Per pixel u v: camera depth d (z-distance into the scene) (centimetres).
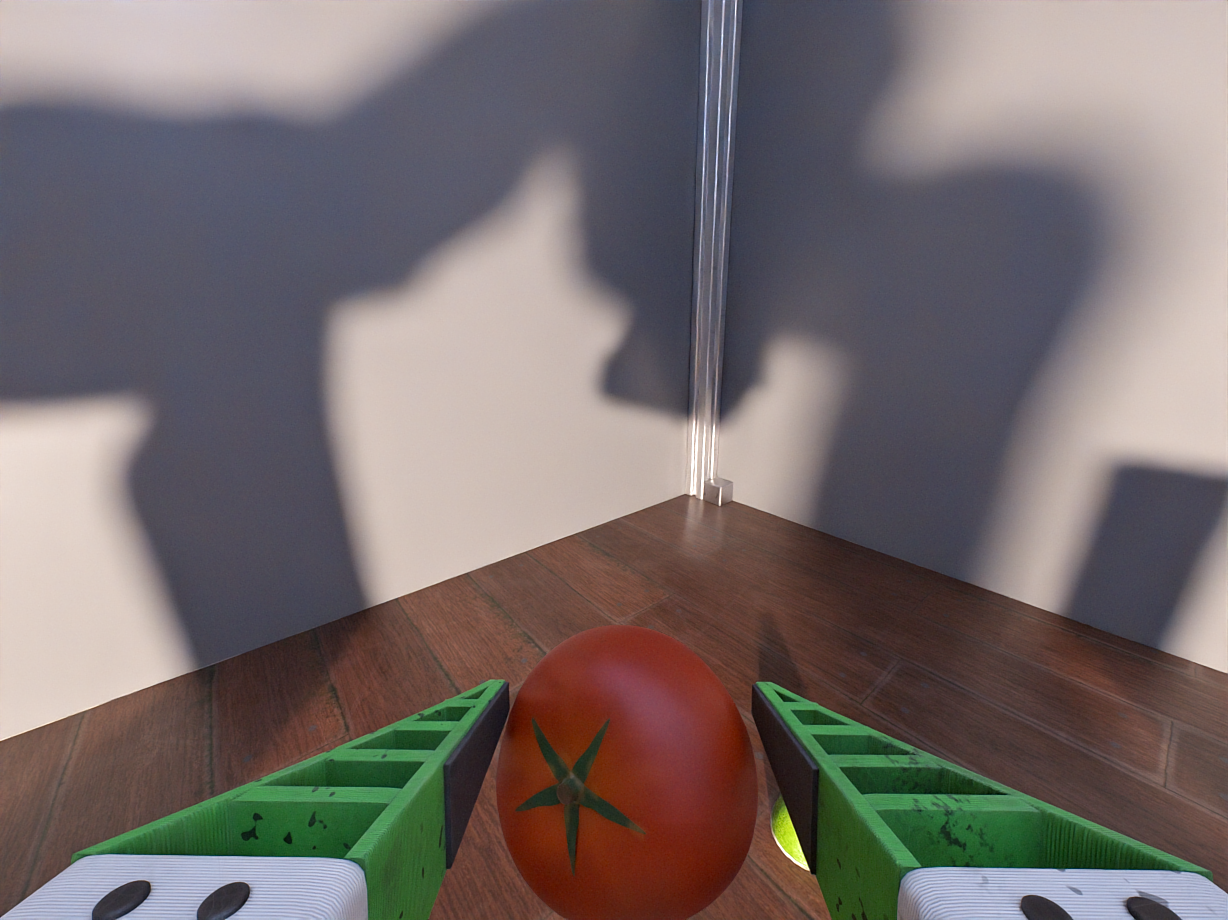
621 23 56.8
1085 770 34.5
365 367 48.5
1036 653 46.1
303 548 49.1
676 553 66.2
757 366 73.9
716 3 61.6
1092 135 42.0
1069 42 41.8
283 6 38.3
